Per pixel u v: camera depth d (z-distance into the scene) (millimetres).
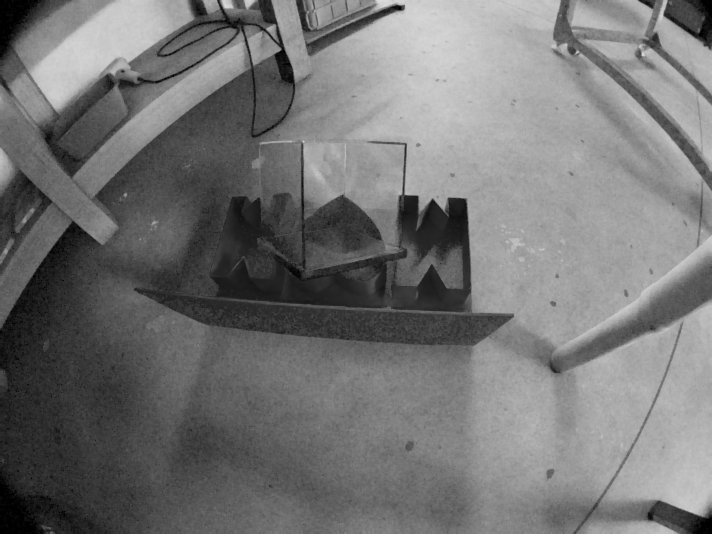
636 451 374
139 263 638
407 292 515
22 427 455
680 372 416
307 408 485
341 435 462
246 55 695
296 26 720
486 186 638
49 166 441
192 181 727
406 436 453
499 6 1104
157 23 777
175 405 495
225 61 664
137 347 549
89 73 696
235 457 452
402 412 471
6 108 280
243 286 581
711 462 302
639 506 320
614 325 304
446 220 553
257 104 837
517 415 447
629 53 946
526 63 853
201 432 472
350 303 552
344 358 516
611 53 926
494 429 442
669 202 586
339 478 431
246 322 456
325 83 847
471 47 902
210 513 404
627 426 400
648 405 406
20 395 499
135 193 743
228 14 796
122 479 424
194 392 505
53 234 537
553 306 517
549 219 593
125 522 379
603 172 637
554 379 463
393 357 510
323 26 964
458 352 503
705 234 534
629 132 698
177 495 417
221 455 454
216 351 536
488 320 325
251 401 494
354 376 502
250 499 418
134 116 568
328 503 413
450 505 396
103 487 411
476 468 418
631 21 1197
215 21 774
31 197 498
